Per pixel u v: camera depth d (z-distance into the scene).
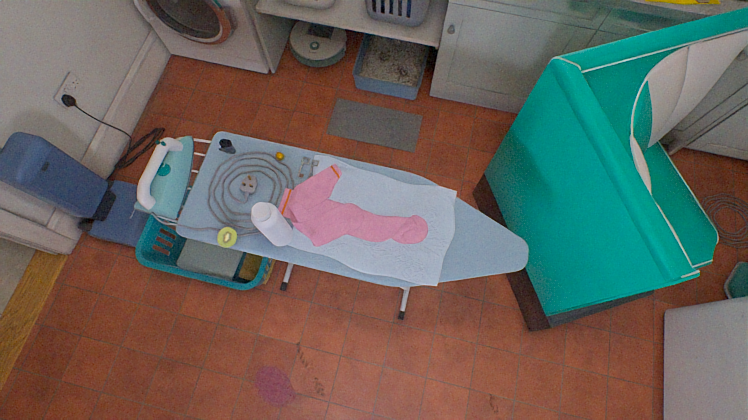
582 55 1.197
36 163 1.563
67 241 2.036
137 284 2.029
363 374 1.895
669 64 1.218
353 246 1.211
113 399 1.857
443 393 1.869
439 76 2.129
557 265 1.515
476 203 2.165
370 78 2.282
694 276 0.986
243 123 2.334
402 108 2.370
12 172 1.510
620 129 1.146
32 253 2.080
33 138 1.560
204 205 1.253
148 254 1.863
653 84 1.228
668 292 2.023
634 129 1.149
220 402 1.854
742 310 1.525
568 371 1.901
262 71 2.416
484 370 1.902
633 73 1.208
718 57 1.283
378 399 1.860
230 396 1.862
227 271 2.023
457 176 2.228
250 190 1.244
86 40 1.909
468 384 1.882
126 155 2.245
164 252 2.083
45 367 1.901
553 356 1.923
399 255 1.202
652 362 1.915
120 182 2.118
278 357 1.918
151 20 2.100
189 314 1.982
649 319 1.980
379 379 1.888
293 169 1.294
